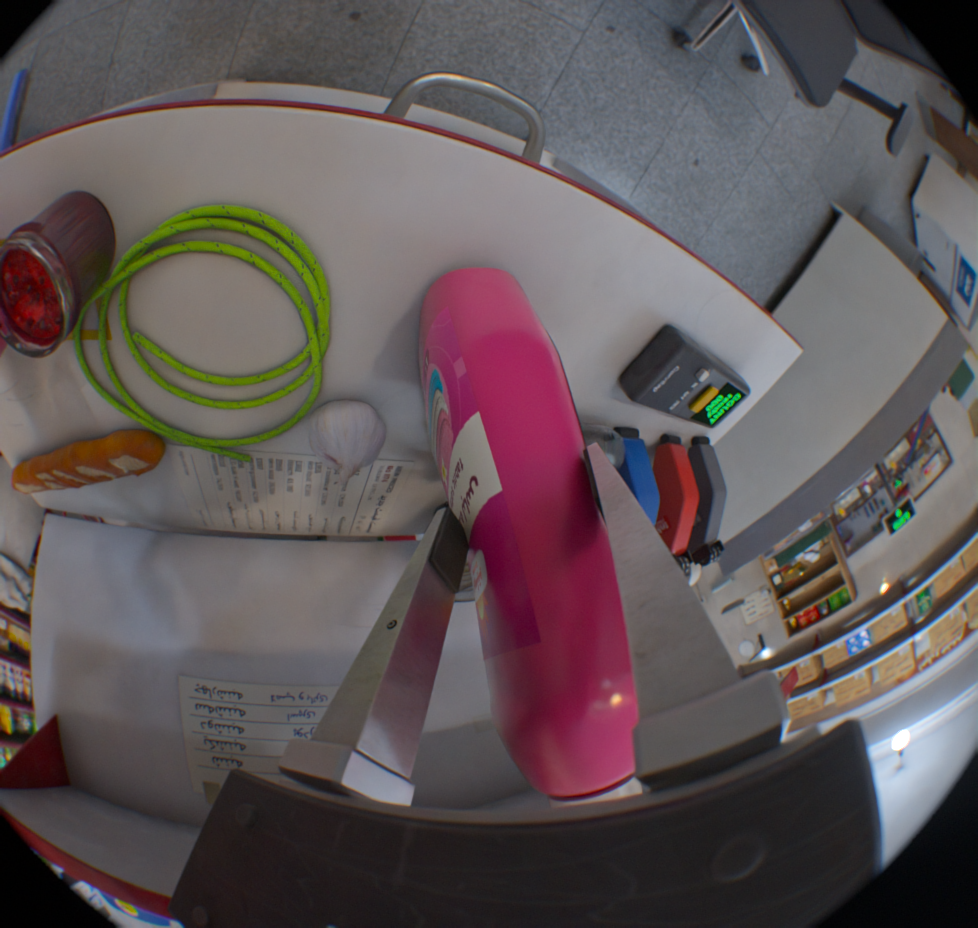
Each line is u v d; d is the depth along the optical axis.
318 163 0.131
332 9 0.431
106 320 0.144
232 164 0.116
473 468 0.142
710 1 0.376
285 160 0.125
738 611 3.226
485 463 0.137
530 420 0.139
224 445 0.248
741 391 0.310
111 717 0.170
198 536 0.341
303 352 0.207
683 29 0.504
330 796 0.055
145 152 0.090
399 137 0.131
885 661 1.264
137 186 0.101
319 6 0.412
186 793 0.164
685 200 1.044
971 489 0.861
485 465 0.137
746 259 1.285
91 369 0.162
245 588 0.333
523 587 0.112
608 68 0.660
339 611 0.363
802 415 1.331
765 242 1.210
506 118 0.785
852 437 1.069
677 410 0.308
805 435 1.313
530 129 0.191
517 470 0.131
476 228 0.177
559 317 0.236
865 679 1.394
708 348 0.292
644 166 0.935
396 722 0.080
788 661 2.307
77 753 0.112
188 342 0.180
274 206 0.141
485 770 0.299
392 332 0.219
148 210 0.113
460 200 0.163
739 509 1.639
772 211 1.073
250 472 0.287
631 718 0.087
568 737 0.085
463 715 0.335
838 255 1.039
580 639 0.097
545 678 0.094
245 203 0.134
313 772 0.058
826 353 1.192
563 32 0.568
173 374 0.193
